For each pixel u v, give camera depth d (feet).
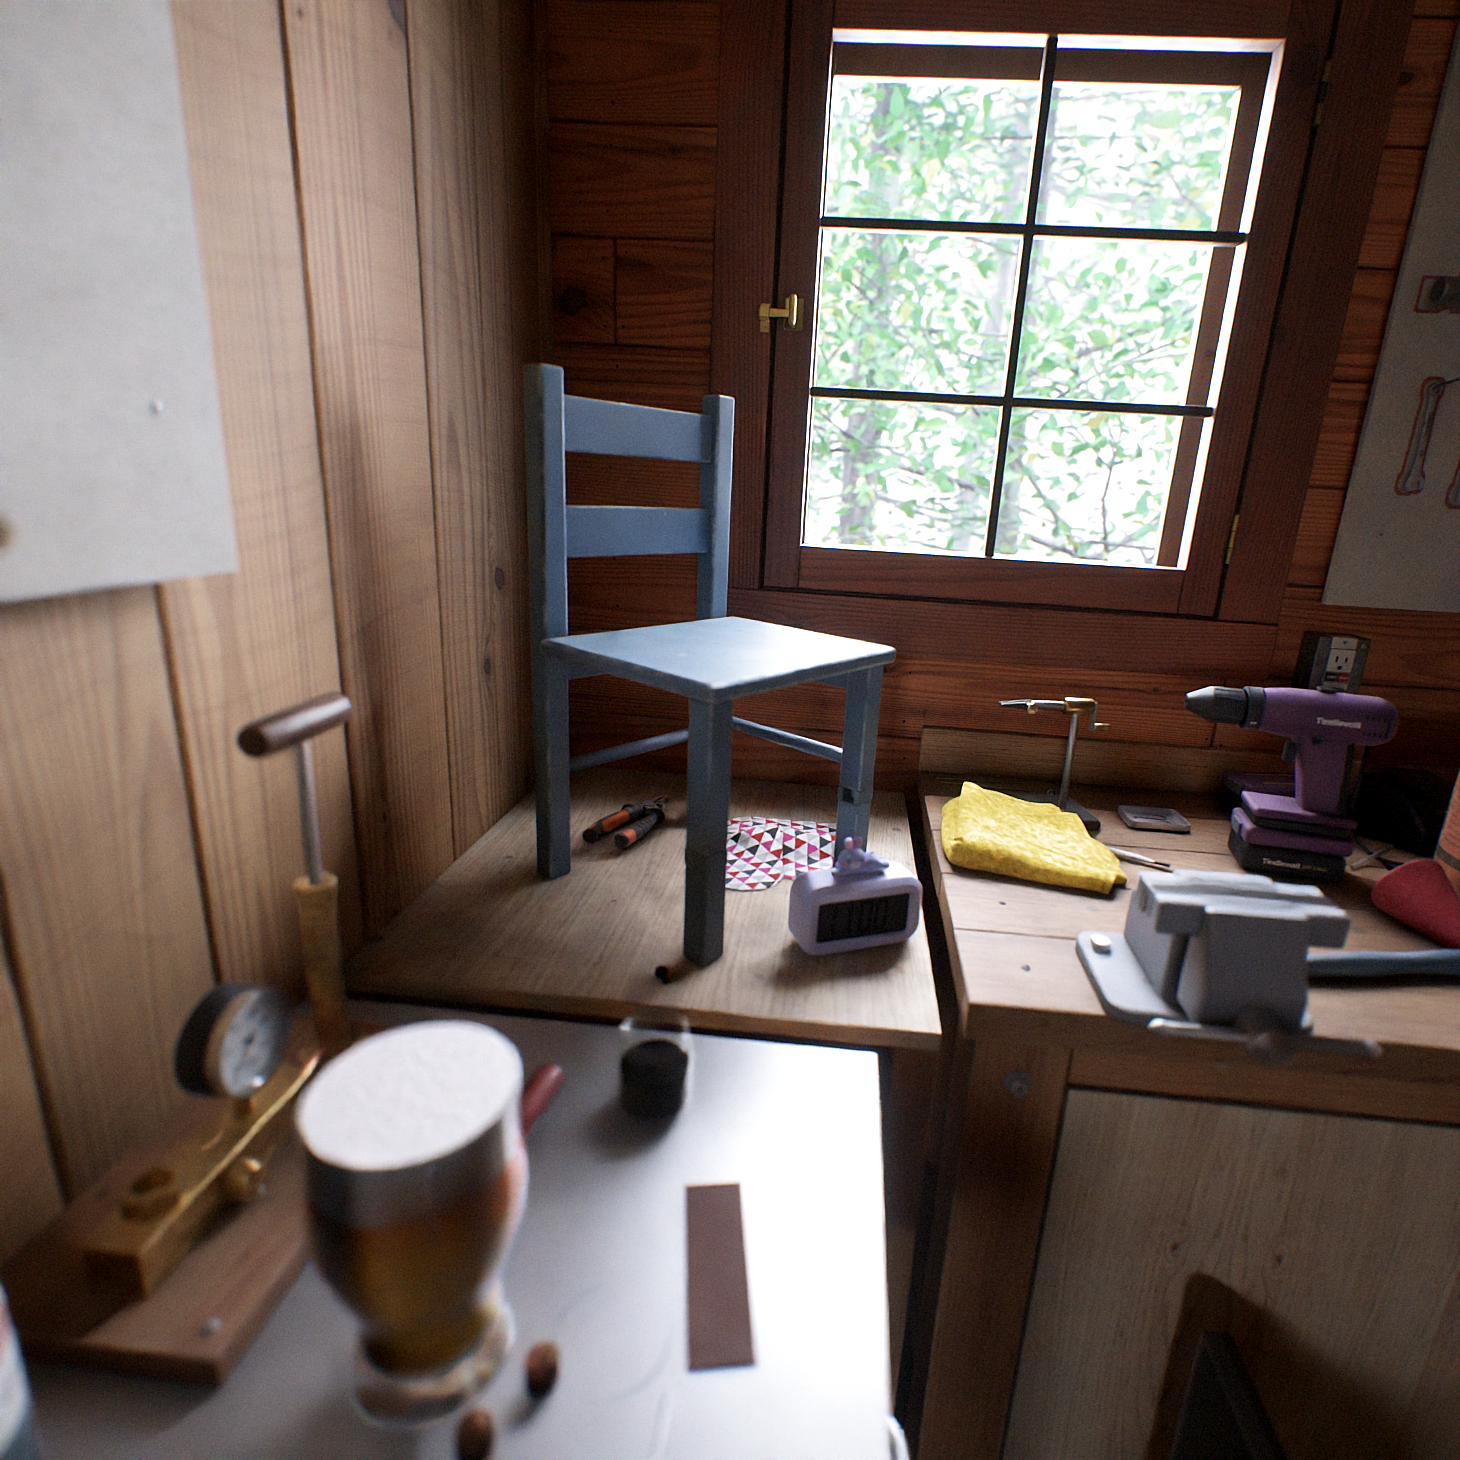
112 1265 1.411
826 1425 1.356
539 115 3.490
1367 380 3.629
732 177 3.558
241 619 1.998
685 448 3.191
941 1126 4.429
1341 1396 2.691
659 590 4.127
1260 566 3.810
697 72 3.517
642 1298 1.547
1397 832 3.610
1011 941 2.629
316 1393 1.356
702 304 3.757
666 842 3.497
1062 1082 2.463
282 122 2.007
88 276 1.427
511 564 3.563
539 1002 2.443
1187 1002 2.120
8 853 1.472
